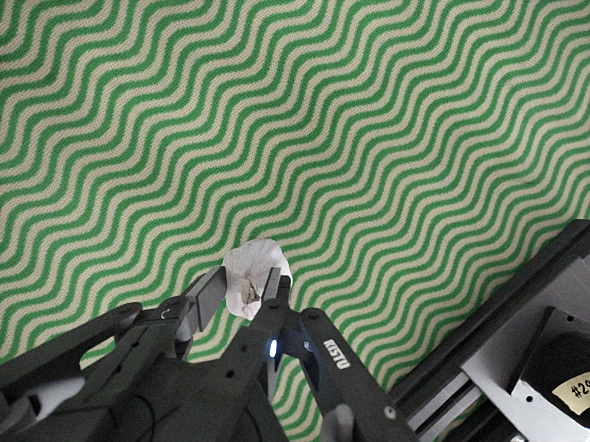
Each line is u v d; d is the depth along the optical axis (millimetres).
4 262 177
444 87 189
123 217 180
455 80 189
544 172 200
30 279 179
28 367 69
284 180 186
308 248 192
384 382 205
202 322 114
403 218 195
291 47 179
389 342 203
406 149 191
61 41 168
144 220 181
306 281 194
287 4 176
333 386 67
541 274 192
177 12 172
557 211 204
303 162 186
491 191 198
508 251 204
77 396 54
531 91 194
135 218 181
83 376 80
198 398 53
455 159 194
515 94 193
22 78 169
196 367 71
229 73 177
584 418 143
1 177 173
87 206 178
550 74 194
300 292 194
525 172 199
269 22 177
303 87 182
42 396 71
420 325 204
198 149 180
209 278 125
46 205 176
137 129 176
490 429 199
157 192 181
